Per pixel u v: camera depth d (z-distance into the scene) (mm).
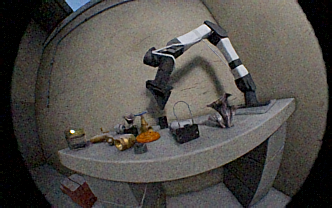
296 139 149
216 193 445
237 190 331
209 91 619
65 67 613
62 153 149
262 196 169
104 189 180
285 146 220
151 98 605
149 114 595
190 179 554
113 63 623
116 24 663
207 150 166
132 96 603
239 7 356
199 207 358
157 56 364
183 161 163
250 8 279
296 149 127
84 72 612
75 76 607
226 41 368
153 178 157
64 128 554
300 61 115
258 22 287
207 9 708
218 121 258
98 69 616
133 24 662
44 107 554
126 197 181
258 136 170
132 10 684
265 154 210
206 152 165
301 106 144
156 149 213
